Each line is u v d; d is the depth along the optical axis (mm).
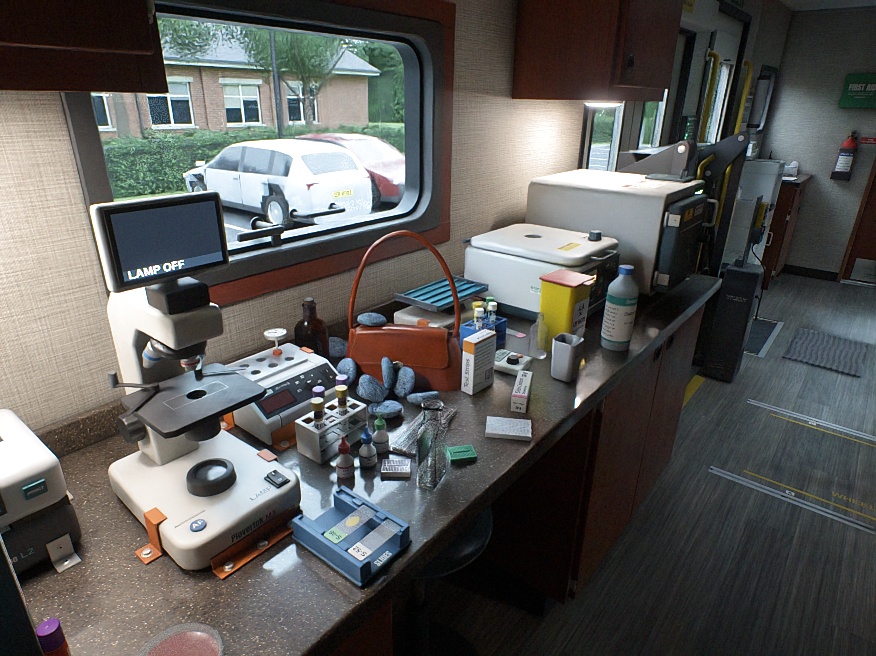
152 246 632
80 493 839
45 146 810
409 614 1347
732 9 3224
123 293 721
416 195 1534
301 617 645
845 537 2008
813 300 4428
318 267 1270
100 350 945
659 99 1840
